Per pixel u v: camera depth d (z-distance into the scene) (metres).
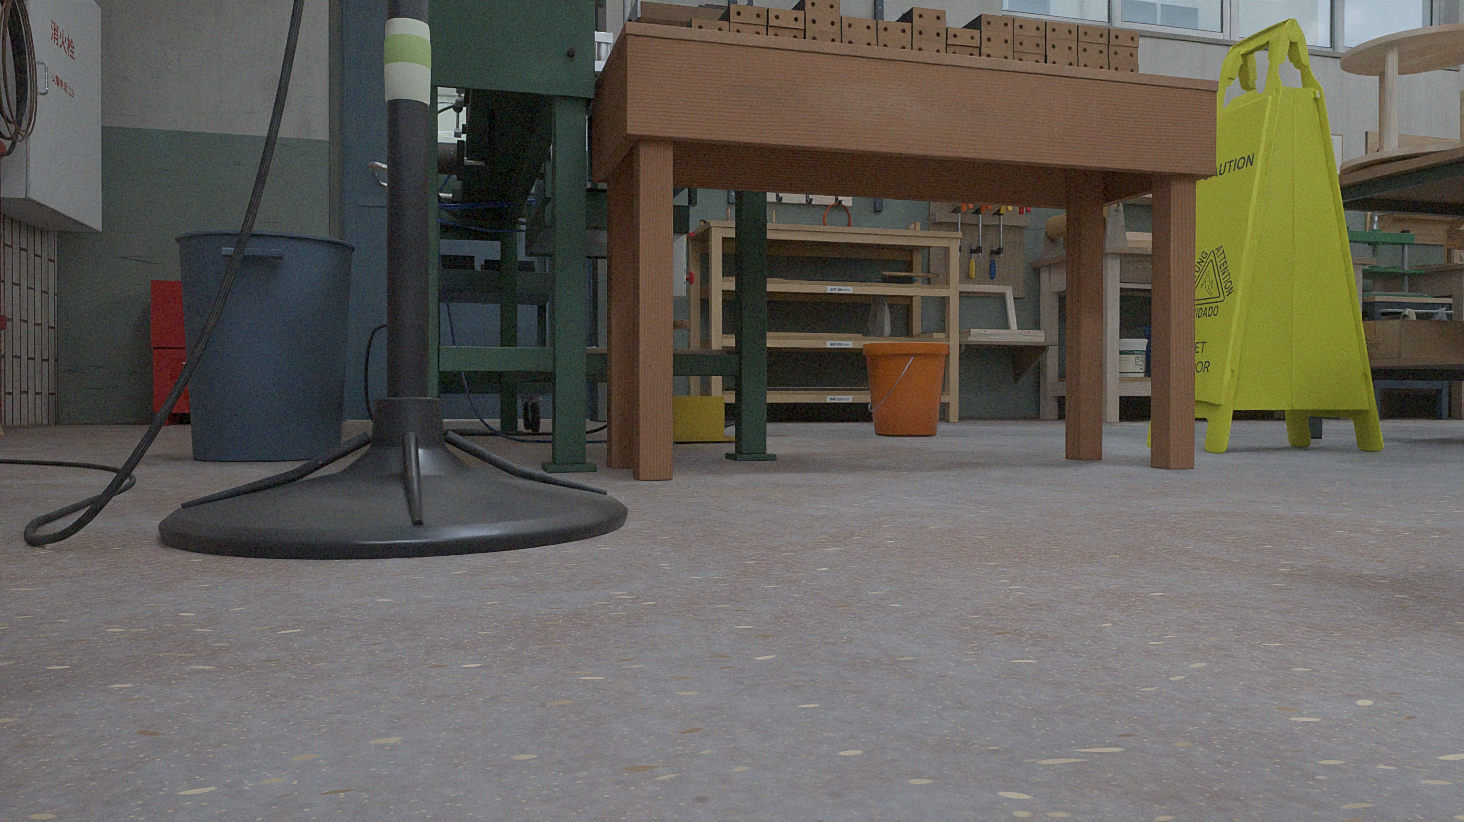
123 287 4.144
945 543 0.864
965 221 5.080
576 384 1.654
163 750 0.360
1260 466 1.800
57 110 3.528
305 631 0.541
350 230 4.555
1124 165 1.669
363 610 0.593
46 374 3.967
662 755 0.356
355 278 4.562
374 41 4.580
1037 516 1.056
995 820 0.302
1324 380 2.271
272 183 4.290
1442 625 0.558
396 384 0.960
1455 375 3.059
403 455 0.917
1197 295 2.359
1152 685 0.442
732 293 4.799
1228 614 0.586
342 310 2.000
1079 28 1.769
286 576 0.703
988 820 0.302
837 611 0.592
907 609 0.598
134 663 0.476
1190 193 1.729
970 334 4.830
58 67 3.538
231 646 0.508
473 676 0.455
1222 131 2.382
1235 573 0.720
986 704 0.415
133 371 4.156
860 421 4.775
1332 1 5.933
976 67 1.593
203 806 0.311
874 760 0.351
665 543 0.861
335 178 4.353
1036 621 0.567
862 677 0.454
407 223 0.959
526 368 1.643
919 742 0.369
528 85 1.621
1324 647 0.509
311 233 4.333
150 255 4.169
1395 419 5.306
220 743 0.367
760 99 1.501
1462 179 2.713
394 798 0.318
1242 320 2.207
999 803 0.314
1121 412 5.413
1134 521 1.015
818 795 0.320
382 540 0.778
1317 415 2.433
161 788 0.325
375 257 4.590
